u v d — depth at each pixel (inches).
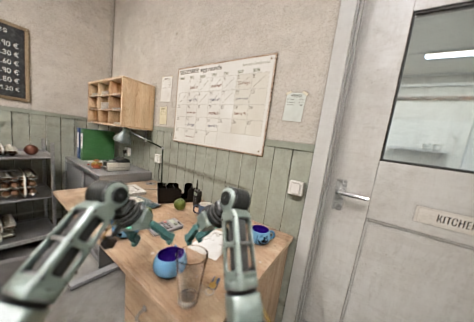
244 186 44.96
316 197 35.08
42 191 63.95
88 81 76.09
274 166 40.31
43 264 11.66
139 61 69.05
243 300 14.03
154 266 22.47
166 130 61.02
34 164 67.18
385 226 32.60
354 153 34.37
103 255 57.94
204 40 50.09
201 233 22.73
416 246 30.34
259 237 32.47
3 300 9.96
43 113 66.62
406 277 31.23
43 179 68.57
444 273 28.55
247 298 14.18
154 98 63.81
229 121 46.07
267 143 40.70
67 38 68.33
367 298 34.60
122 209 16.51
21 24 58.55
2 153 51.46
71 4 67.38
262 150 41.34
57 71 67.82
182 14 54.55
